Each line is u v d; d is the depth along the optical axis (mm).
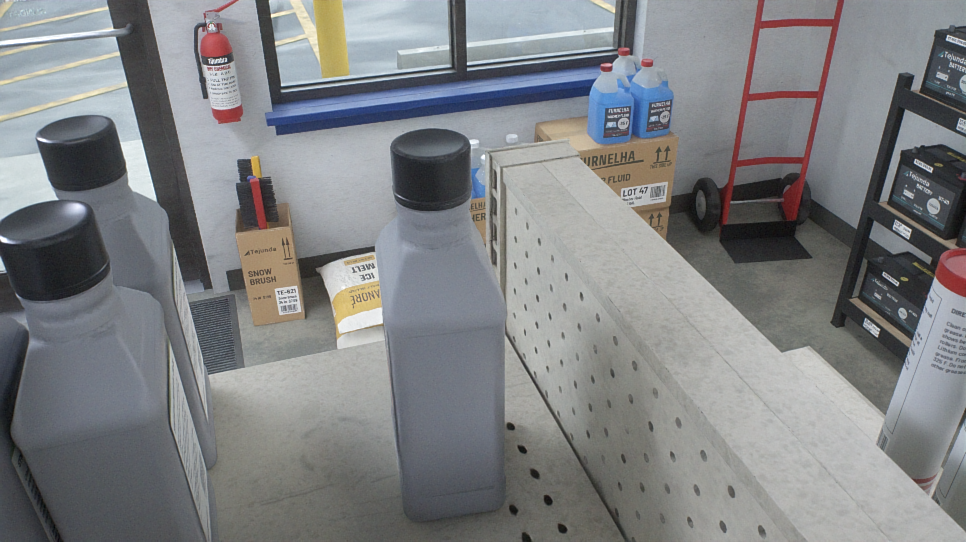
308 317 3120
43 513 410
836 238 3596
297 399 629
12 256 349
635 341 446
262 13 2849
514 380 645
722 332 440
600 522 521
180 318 509
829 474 350
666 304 464
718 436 374
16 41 2604
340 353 678
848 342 2938
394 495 543
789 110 3717
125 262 471
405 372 450
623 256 510
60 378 369
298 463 570
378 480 555
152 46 2750
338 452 579
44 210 373
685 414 409
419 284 438
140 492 399
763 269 3379
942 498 609
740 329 442
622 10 3326
